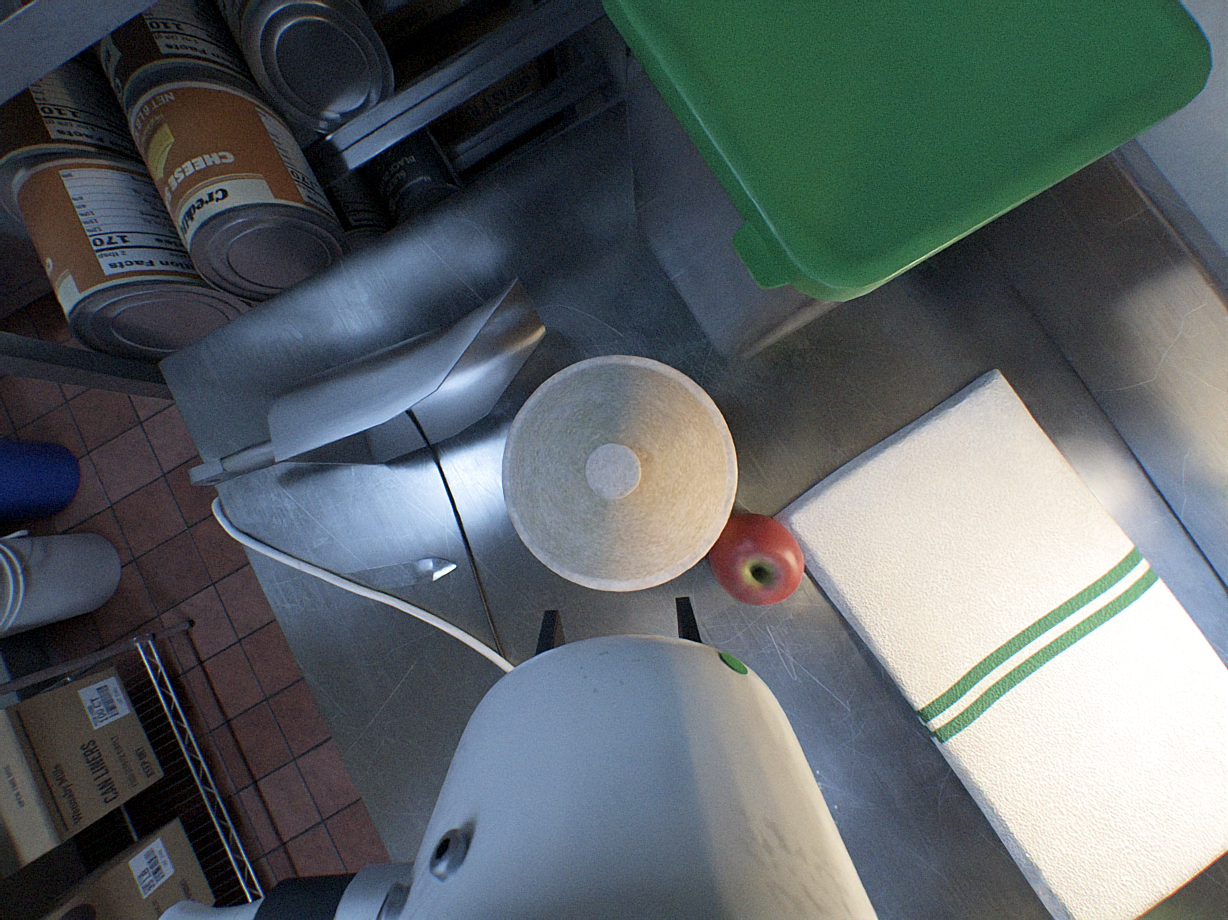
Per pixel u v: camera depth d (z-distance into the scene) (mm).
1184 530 327
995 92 171
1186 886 303
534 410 248
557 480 211
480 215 370
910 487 329
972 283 351
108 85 482
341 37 453
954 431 331
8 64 237
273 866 1175
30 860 848
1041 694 314
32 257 1102
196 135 392
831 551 326
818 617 329
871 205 168
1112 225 273
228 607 1248
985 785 306
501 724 73
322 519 348
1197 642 315
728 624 331
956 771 312
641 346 354
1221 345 256
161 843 989
